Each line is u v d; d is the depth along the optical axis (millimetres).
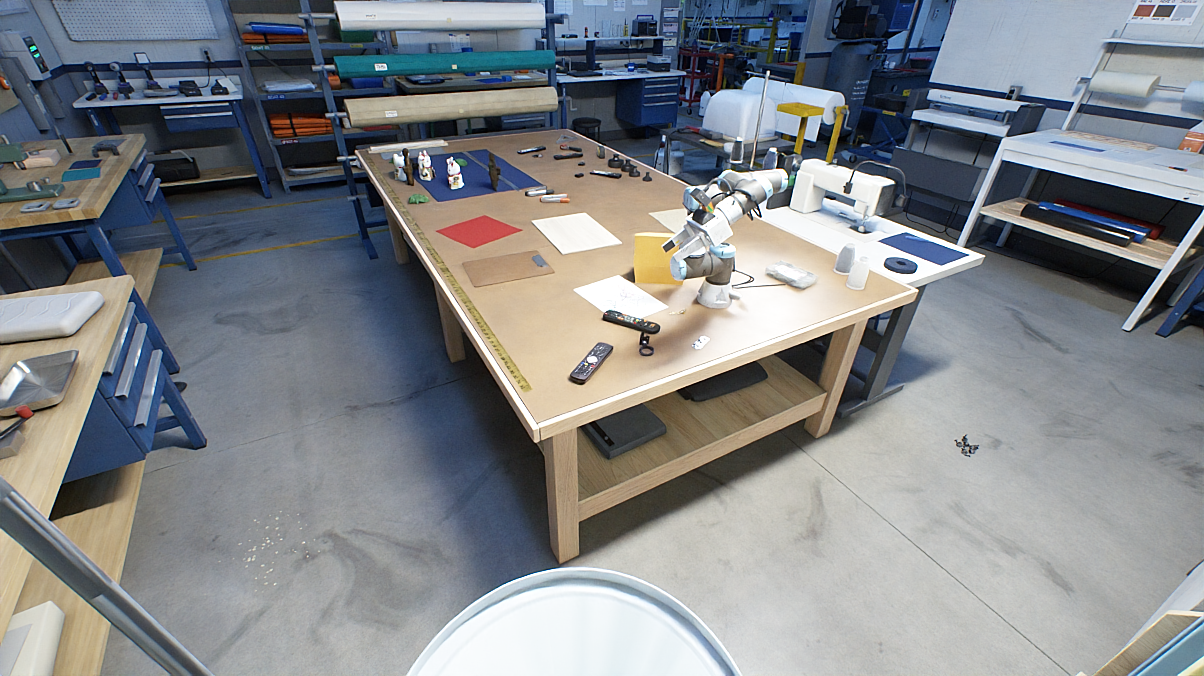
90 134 4399
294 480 2161
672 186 2968
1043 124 3885
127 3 4277
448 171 2824
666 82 6275
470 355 2914
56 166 2678
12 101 3272
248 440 2344
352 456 2276
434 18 3420
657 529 1995
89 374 1448
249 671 1563
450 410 2533
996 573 1873
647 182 3022
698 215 1324
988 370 2888
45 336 1569
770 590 1801
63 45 4238
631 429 2003
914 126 4395
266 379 2705
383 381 2709
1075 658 1640
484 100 3825
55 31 4182
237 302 3346
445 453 2300
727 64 7872
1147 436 2477
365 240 4095
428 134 5906
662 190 2906
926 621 1724
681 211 2631
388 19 3301
